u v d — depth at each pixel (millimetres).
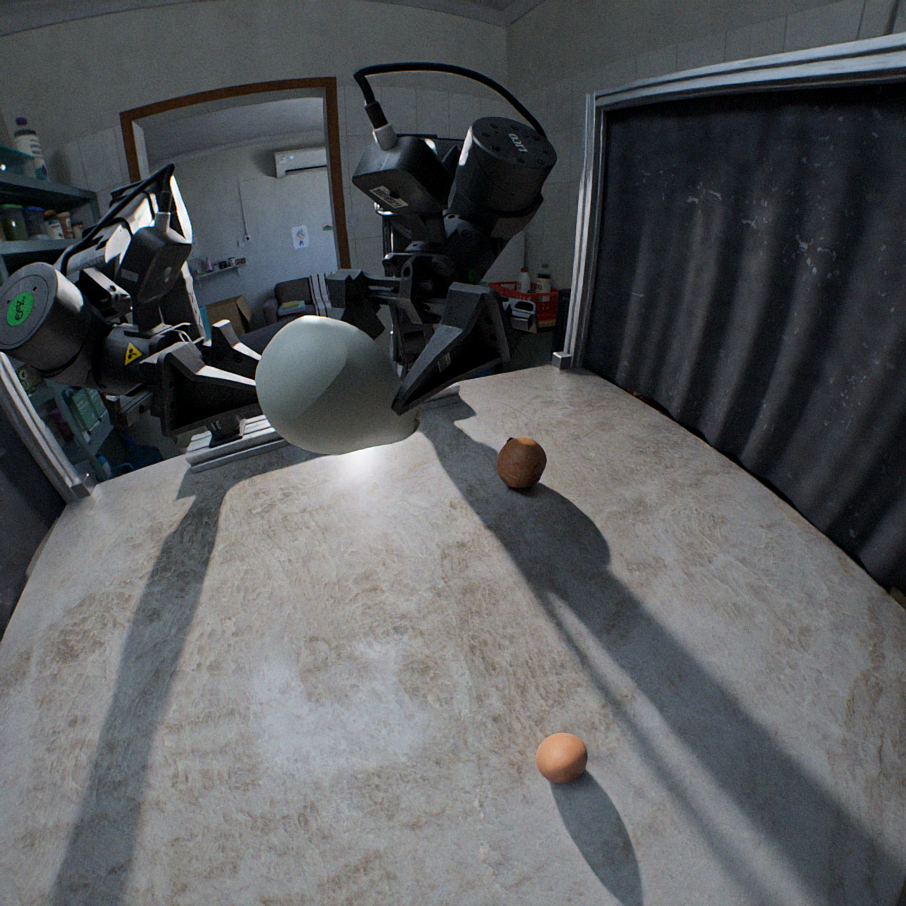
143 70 591
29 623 242
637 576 366
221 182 2727
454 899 127
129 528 417
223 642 297
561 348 1181
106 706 202
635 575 367
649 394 728
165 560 376
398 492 495
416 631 326
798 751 163
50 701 179
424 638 320
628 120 459
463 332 182
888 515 272
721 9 363
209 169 2557
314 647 306
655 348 668
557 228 1554
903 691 154
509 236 232
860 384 286
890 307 213
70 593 300
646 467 529
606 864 138
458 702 267
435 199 164
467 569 388
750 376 468
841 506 339
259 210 3159
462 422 646
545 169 166
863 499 306
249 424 588
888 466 263
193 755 194
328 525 443
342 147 1289
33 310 98
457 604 352
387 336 2057
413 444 591
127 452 1557
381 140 135
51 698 182
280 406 145
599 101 442
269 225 3329
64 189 596
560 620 330
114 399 130
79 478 464
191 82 741
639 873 126
